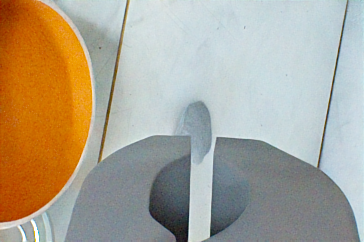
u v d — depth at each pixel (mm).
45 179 342
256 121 531
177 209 222
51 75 358
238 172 210
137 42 454
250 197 193
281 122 549
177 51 475
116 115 450
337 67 582
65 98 352
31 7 333
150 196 193
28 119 371
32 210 326
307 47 558
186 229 231
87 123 339
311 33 559
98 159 446
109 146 449
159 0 461
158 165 210
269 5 526
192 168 496
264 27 525
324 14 567
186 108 475
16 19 357
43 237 394
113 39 442
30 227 388
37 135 363
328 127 581
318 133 579
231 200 216
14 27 365
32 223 389
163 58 468
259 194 194
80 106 343
